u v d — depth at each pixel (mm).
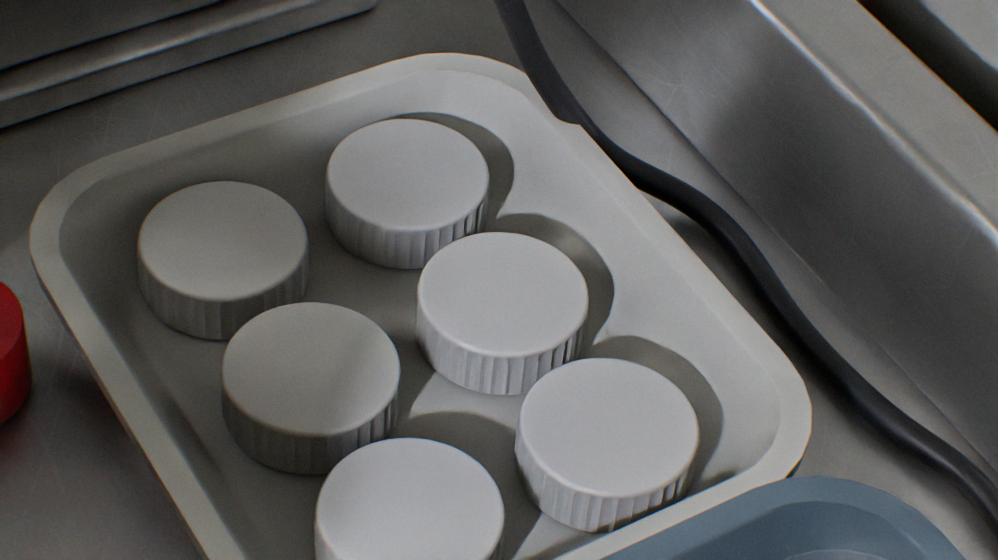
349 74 555
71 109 537
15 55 525
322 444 447
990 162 458
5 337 454
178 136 500
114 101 540
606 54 568
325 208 510
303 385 453
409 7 576
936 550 428
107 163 492
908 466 473
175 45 542
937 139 462
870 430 480
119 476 454
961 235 452
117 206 492
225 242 482
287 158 513
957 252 456
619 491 439
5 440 459
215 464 453
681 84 535
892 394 488
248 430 451
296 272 479
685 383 478
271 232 485
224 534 418
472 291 477
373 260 500
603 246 500
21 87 524
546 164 515
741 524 430
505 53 565
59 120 534
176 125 536
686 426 453
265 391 451
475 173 505
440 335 468
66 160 523
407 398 472
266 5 554
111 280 487
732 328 469
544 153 515
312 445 446
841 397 486
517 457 454
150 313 485
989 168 456
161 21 546
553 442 447
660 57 540
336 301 492
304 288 491
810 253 509
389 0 578
